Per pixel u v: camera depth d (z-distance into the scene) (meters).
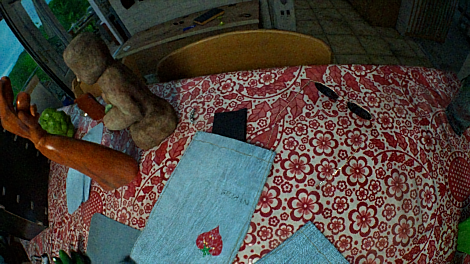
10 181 0.226
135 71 0.613
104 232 0.267
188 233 0.242
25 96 0.139
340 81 0.325
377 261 0.150
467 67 0.490
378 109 0.272
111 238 0.258
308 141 0.281
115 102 0.245
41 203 0.320
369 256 0.159
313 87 0.334
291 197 0.242
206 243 0.228
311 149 0.273
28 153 0.353
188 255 0.222
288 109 0.323
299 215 0.225
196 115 0.371
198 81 0.422
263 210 0.242
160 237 0.245
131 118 0.274
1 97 0.096
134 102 0.265
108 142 0.403
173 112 0.362
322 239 0.195
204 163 0.296
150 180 0.314
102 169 0.265
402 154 0.217
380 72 0.309
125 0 1.261
